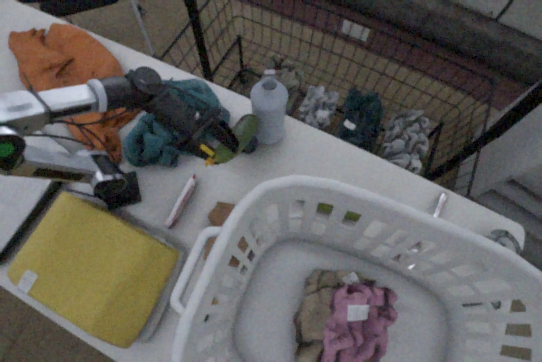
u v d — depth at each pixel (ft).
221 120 2.089
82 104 1.627
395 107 6.416
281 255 2.550
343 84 6.557
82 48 3.037
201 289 1.606
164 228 2.601
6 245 2.365
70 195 2.285
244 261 2.139
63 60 3.013
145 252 2.104
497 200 4.771
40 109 1.465
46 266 2.075
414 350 2.328
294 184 1.838
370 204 1.847
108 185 2.198
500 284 2.533
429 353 2.322
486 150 5.208
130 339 2.016
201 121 2.082
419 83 6.660
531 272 1.692
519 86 6.777
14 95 1.442
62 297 2.009
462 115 6.427
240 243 2.503
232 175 2.784
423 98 6.528
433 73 6.775
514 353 4.865
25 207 2.444
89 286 2.026
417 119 4.520
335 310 2.091
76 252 2.125
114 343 1.954
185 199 2.605
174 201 2.684
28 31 3.155
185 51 6.713
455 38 6.712
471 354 2.103
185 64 6.592
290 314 2.395
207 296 1.683
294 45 6.870
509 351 4.875
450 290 2.506
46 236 2.145
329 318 2.086
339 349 1.948
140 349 2.276
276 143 2.906
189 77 3.124
